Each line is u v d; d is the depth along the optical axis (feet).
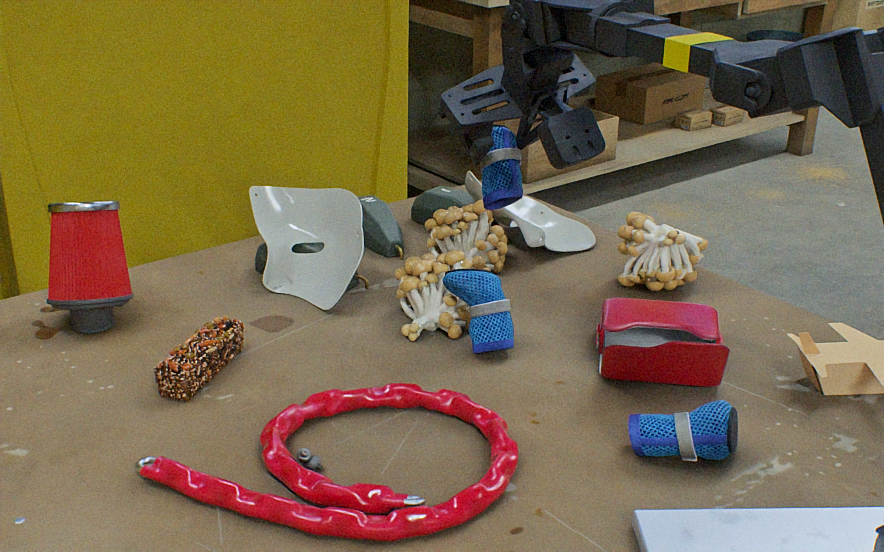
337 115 7.131
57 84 6.362
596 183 13.097
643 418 3.265
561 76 3.561
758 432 3.423
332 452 3.302
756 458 3.293
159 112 6.663
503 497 3.106
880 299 10.282
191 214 7.012
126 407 3.523
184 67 6.612
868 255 11.216
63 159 6.551
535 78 3.322
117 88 6.506
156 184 6.840
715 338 3.737
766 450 3.332
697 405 3.565
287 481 3.106
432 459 3.273
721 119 13.402
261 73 6.815
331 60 6.961
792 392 3.645
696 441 3.184
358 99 7.143
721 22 16.132
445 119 13.649
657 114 13.555
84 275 3.867
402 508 3.055
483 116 3.427
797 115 13.893
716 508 3.068
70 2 6.208
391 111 7.195
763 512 2.965
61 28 6.246
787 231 11.782
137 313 4.128
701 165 13.728
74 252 3.871
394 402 3.506
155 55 6.515
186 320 4.080
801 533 2.885
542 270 4.515
